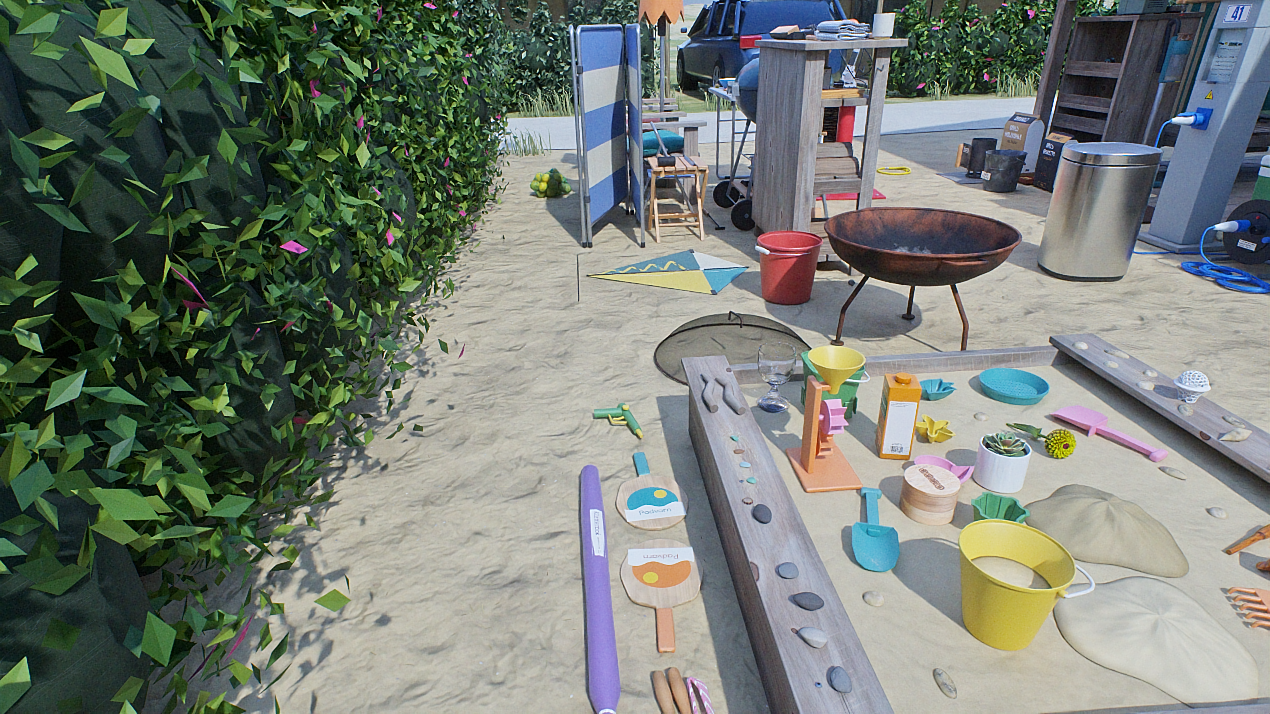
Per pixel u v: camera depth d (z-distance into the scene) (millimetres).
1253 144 4757
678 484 1868
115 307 1029
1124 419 1791
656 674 1290
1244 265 3357
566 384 2409
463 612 1477
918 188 5062
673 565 1568
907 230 2765
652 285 3299
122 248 1128
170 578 1412
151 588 1570
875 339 2688
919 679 1102
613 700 1222
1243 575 1295
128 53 1036
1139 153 2961
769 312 2974
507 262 3700
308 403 1870
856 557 1323
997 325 2781
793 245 3147
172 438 1283
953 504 1421
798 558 1248
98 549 917
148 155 1143
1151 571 1299
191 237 1352
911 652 1148
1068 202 3124
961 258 2206
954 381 1996
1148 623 1149
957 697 1073
